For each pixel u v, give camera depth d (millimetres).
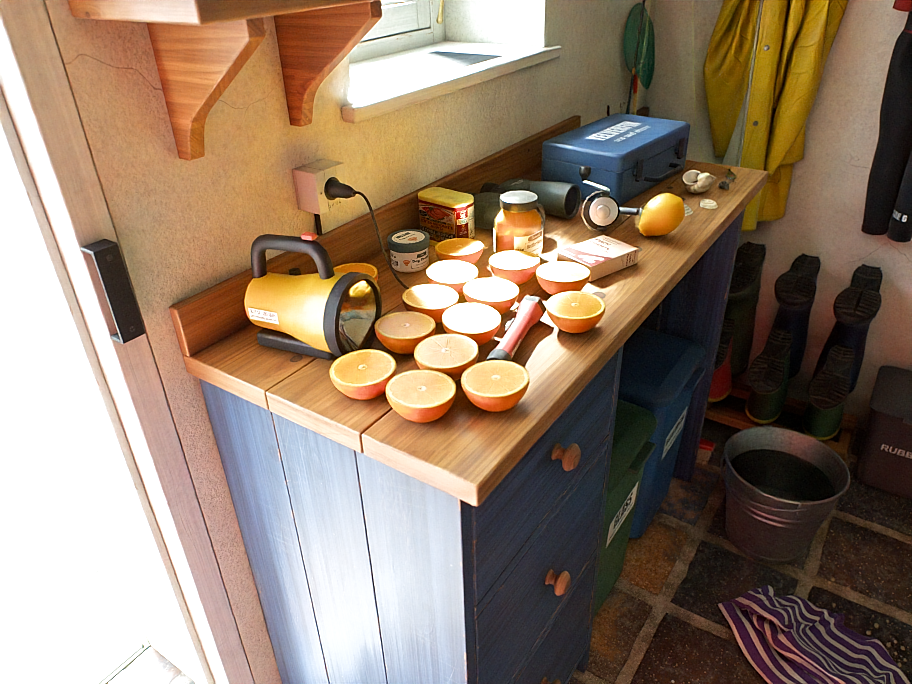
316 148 990
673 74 1939
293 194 977
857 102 1719
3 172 736
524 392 739
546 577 1022
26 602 1626
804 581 1614
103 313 787
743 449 1731
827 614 1507
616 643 1488
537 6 1413
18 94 669
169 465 925
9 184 741
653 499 1706
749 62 1728
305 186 961
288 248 827
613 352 901
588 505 1109
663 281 1024
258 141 902
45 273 792
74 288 796
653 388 1500
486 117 1337
